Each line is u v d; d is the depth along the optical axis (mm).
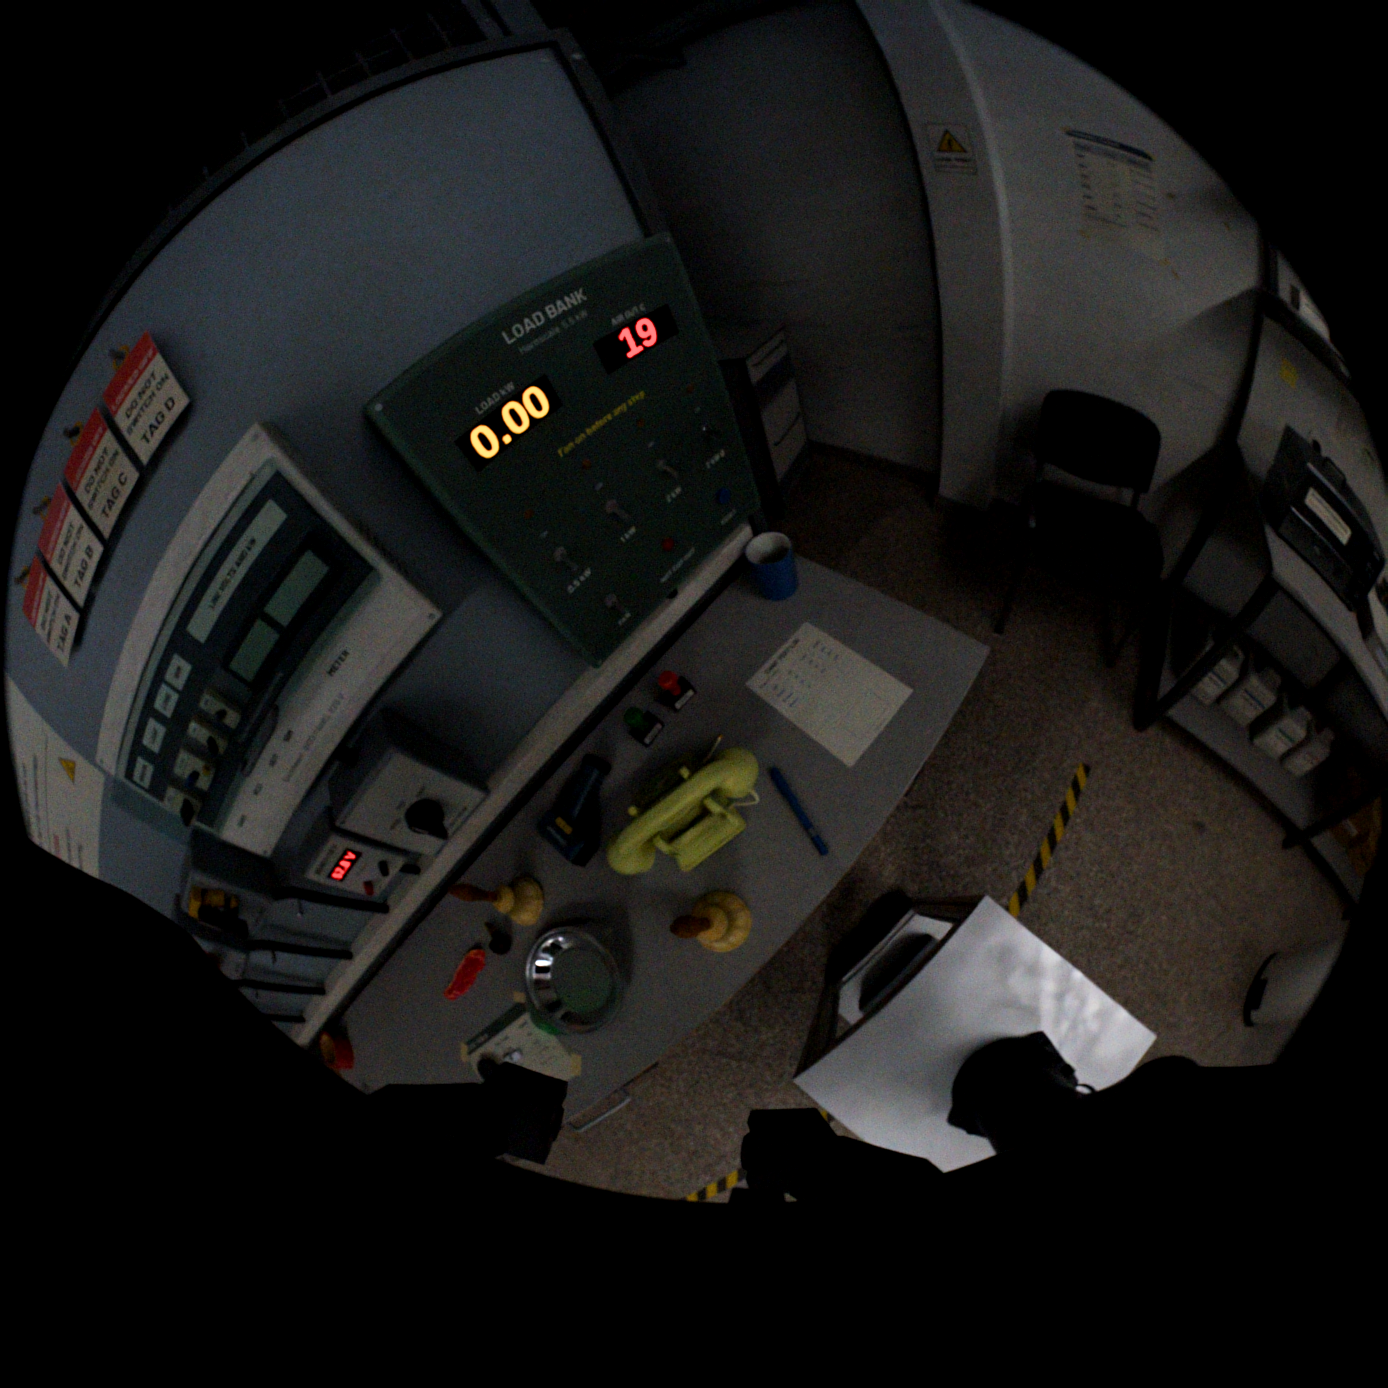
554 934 511
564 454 368
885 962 891
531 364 299
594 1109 895
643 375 378
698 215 1377
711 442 486
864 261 1180
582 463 386
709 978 450
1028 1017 335
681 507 506
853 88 463
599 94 171
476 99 115
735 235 1396
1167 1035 375
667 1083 927
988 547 1635
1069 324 815
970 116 330
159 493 136
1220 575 853
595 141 230
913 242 977
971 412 1319
